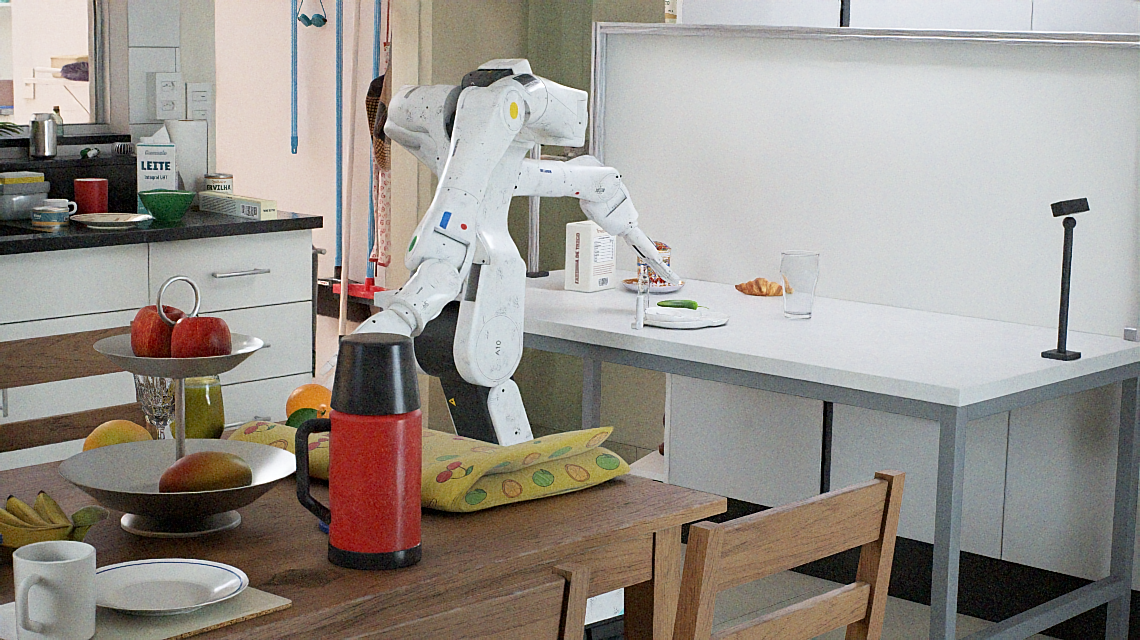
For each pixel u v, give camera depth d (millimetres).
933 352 3940
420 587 2200
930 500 4621
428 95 3764
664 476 5183
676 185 4990
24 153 4844
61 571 1908
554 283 4850
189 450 2552
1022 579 4507
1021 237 4328
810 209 4711
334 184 6617
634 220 4332
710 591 2021
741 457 4998
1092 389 4303
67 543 1980
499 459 2515
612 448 6085
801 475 4873
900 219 4539
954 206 4437
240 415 4760
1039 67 4255
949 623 3642
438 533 2405
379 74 6406
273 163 6828
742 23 4855
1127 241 4155
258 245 4738
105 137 5012
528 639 1814
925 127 4468
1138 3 4138
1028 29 4320
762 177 4800
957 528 3621
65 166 4791
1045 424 4391
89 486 2298
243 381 4754
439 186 3214
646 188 5060
